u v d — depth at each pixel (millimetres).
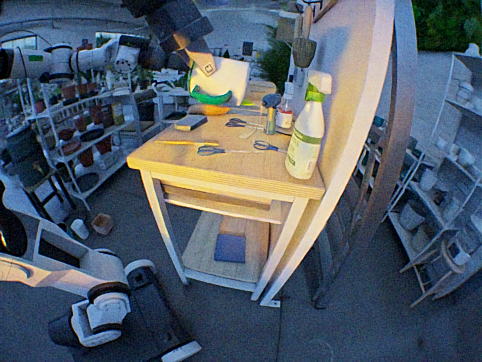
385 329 599
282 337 689
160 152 432
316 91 291
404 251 1094
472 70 374
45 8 1654
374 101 228
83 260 346
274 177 372
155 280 778
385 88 1841
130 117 3729
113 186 1616
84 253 360
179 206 1490
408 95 239
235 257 867
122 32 5653
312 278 999
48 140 1057
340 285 634
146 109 2997
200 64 223
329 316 766
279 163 425
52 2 1739
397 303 726
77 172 1514
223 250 898
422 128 1195
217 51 8343
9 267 118
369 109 238
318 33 476
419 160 984
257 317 793
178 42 173
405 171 1232
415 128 1310
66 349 364
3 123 1132
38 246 210
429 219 1009
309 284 963
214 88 260
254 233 1053
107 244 1060
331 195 350
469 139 588
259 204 499
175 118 2028
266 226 1105
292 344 649
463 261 420
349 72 274
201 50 211
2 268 104
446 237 751
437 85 882
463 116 626
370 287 885
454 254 491
